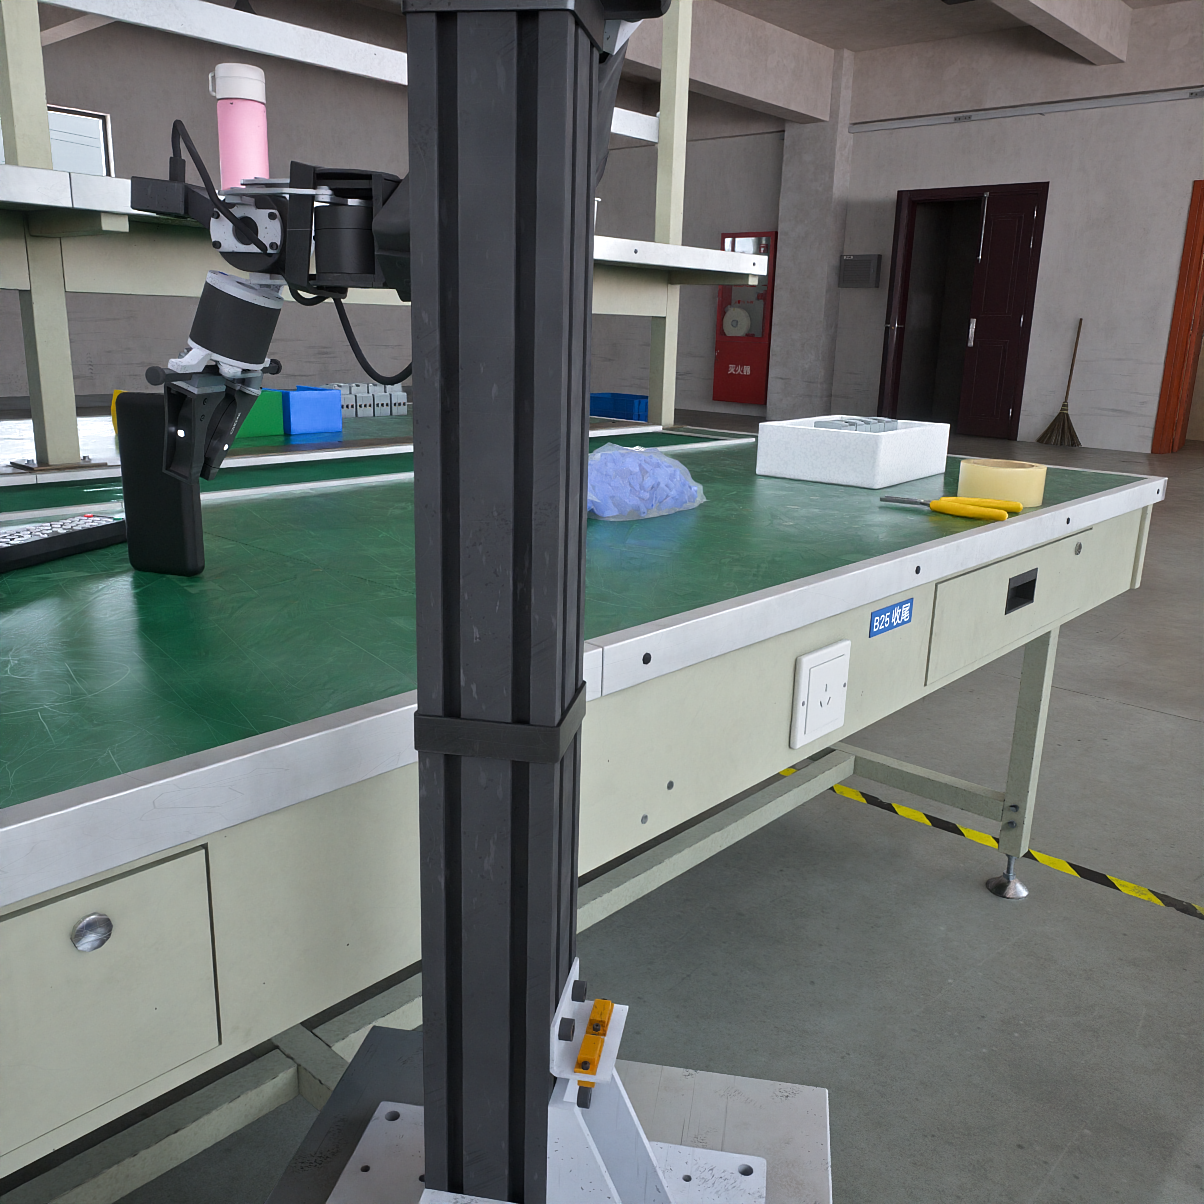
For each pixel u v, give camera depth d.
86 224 1.163
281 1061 1.158
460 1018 0.498
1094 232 9.359
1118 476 1.670
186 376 0.763
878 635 1.048
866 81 10.394
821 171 10.653
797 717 0.943
